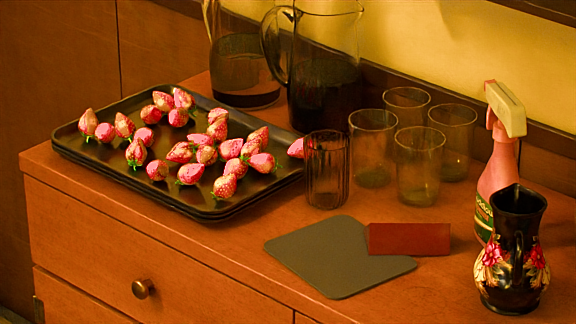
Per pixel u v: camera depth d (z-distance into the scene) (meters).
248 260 1.959
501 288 1.819
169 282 2.078
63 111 2.903
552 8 1.869
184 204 2.028
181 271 2.049
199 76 2.465
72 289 2.258
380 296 1.887
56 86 2.888
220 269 1.984
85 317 2.261
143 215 2.060
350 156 2.221
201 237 2.009
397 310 1.859
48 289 2.304
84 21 2.751
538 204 1.825
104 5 2.693
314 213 2.070
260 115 2.339
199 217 2.021
